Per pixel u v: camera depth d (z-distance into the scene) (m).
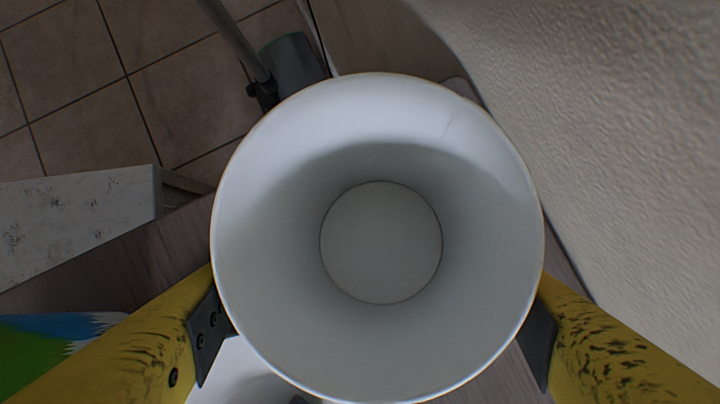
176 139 1.061
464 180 0.127
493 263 0.113
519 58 0.146
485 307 0.106
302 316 0.123
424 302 0.154
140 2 1.128
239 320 0.093
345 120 0.119
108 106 1.092
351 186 0.180
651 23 0.088
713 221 0.096
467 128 0.103
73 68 1.117
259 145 0.104
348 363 0.107
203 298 0.091
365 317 0.152
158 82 1.089
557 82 0.131
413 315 0.146
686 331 0.125
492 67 0.170
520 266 0.096
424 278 0.173
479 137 0.102
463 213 0.141
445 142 0.119
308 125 0.113
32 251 0.386
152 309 0.085
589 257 0.165
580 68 0.117
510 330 0.087
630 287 0.145
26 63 1.132
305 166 0.133
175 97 1.078
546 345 0.083
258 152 0.105
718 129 0.084
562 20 0.115
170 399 0.076
